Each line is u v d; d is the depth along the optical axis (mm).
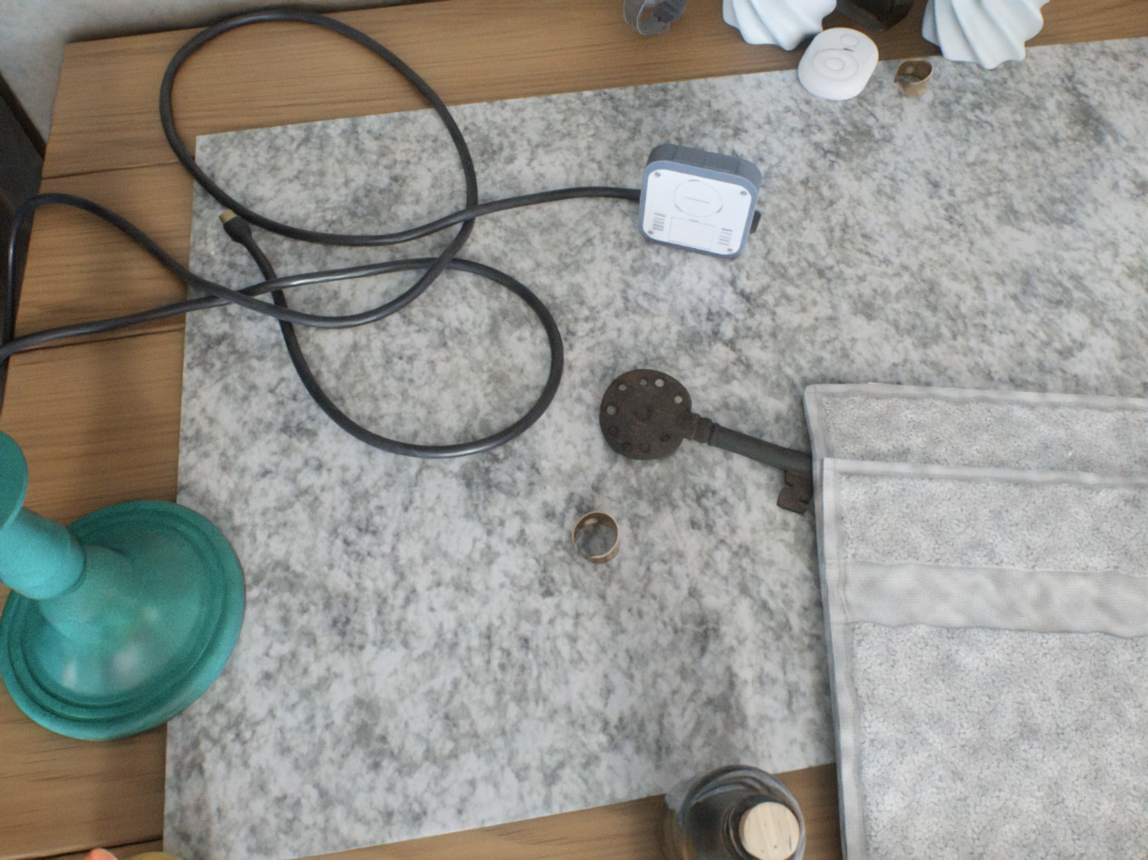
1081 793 330
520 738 352
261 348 442
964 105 531
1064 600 365
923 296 460
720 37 564
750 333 448
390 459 412
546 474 409
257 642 370
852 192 495
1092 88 541
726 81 539
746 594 382
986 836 323
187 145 515
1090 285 465
